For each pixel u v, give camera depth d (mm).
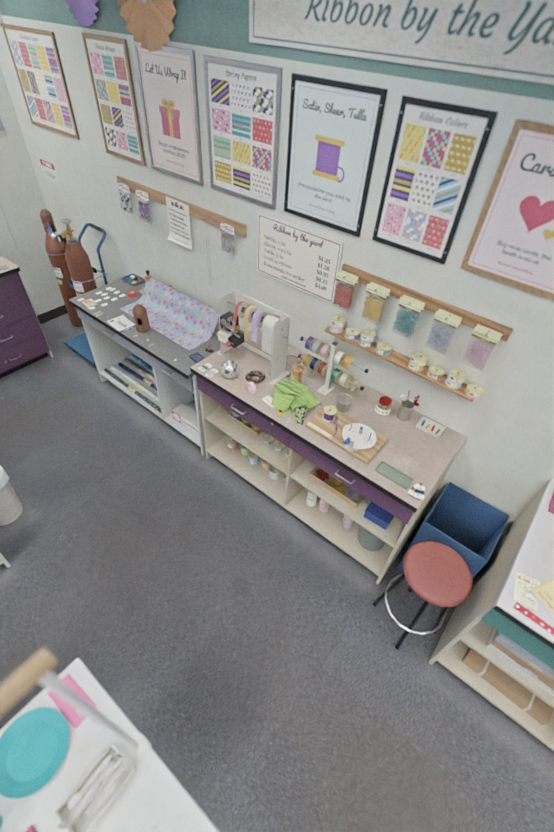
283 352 2388
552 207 1468
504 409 2001
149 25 2093
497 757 1993
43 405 3477
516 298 1707
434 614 2446
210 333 2857
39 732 1385
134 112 2479
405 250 1881
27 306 3488
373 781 1909
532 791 1912
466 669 2153
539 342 1741
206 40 1965
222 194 2404
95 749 1362
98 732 1393
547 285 1605
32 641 2240
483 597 1896
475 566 2166
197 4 1900
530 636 1603
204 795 1847
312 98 1791
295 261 2311
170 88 2230
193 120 2246
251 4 1741
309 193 2040
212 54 1983
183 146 2386
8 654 2192
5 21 2796
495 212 1586
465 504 2446
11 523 2715
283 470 2577
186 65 2094
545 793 1909
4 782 1288
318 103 1786
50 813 1253
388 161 1726
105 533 2699
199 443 3132
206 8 1883
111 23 2258
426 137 1598
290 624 2366
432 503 2660
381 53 1543
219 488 2988
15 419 3352
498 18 1300
